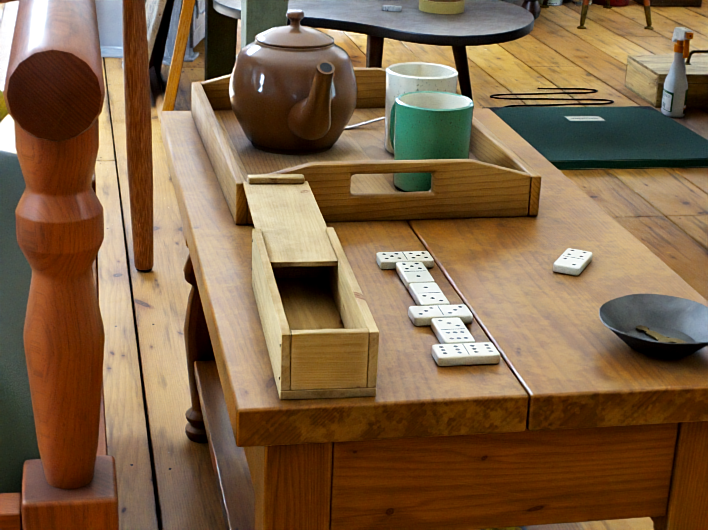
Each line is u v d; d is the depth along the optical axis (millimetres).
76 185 875
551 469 1049
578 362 1040
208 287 1151
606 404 998
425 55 4101
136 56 2193
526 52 4204
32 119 820
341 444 1006
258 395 964
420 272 1181
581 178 2969
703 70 3630
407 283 1162
